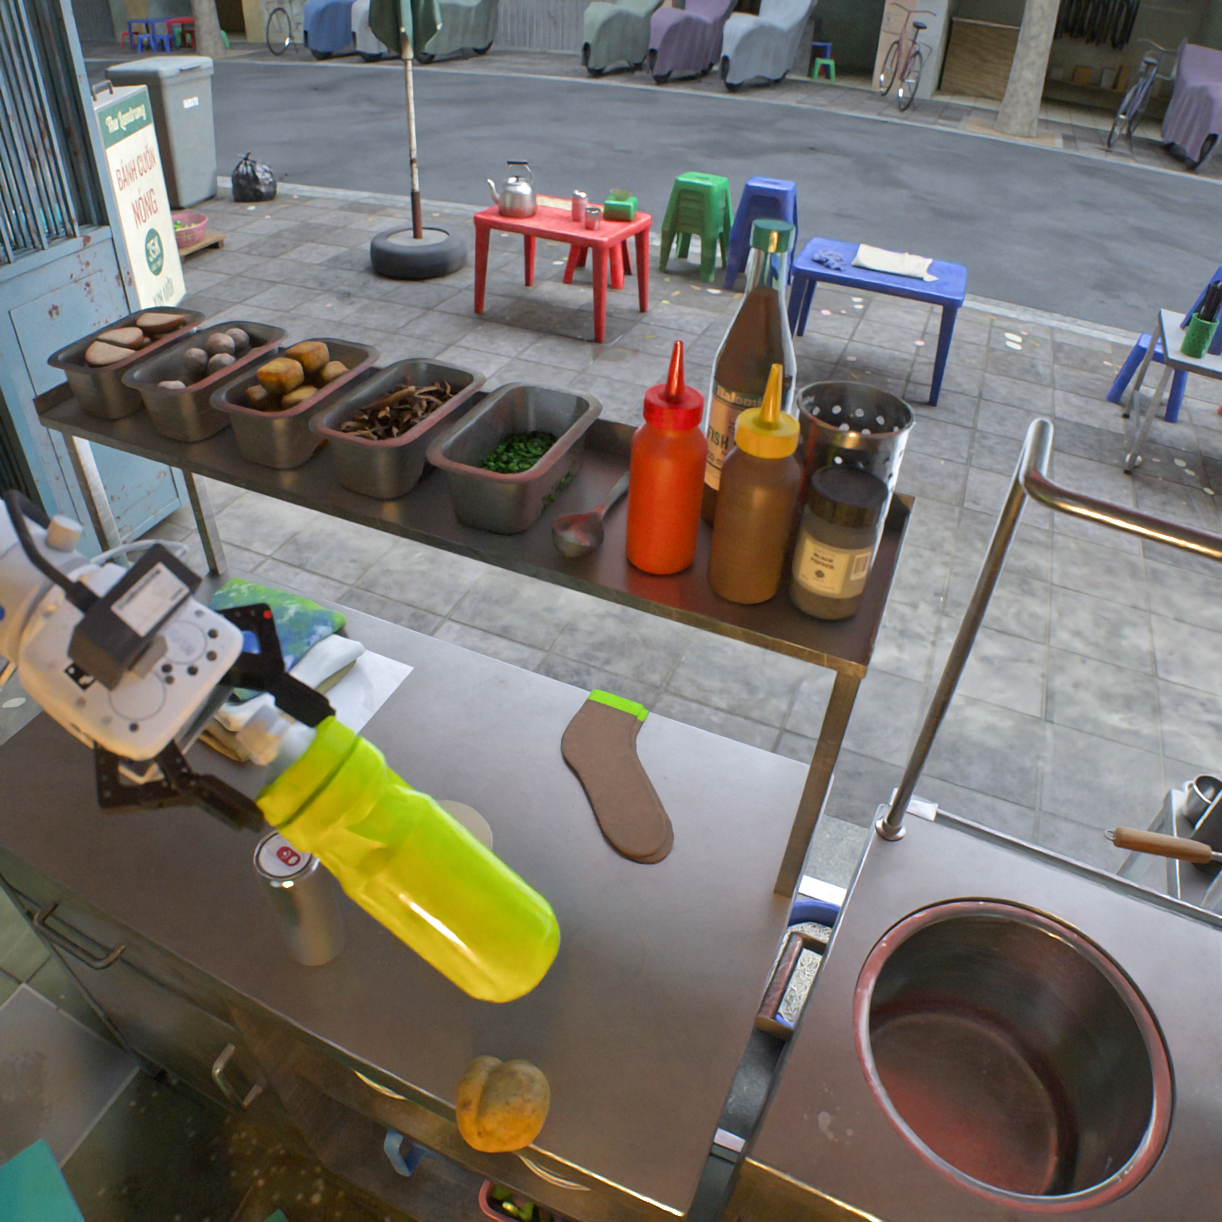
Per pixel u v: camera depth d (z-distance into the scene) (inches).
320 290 163.71
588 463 33.36
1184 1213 24.66
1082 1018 33.13
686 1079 28.36
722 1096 27.92
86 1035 55.07
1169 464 123.79
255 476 31.99
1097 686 86.13
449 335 147.34
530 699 42.07
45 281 77.34
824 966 31.77
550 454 28.73
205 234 184.83
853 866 69.17
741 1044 29.37
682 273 175.67
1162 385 111.88
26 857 33.51
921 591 97.38
